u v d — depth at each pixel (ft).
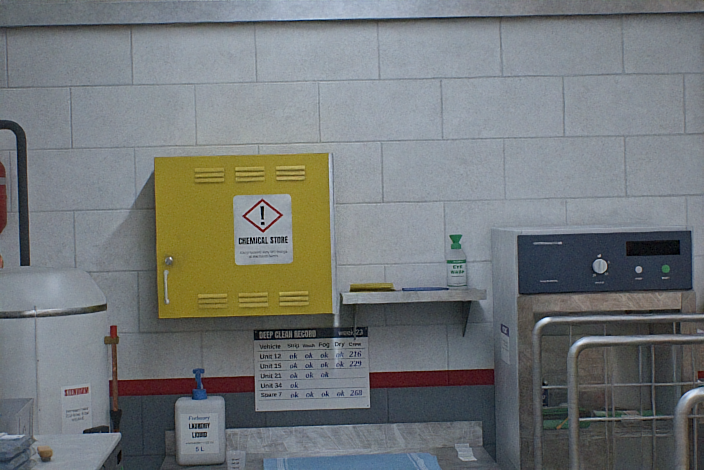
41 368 16.129
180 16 17.924
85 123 18.066
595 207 18.341
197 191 17.158
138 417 18.165
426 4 18.042
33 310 16.093
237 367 18.202
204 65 18.111
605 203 18.345
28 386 16.093
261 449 18.181
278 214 17.200
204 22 18.020
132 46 18.071
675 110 18.357
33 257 18.074
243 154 18.152
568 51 18.288
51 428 16.180
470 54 18.240
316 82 18.170
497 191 18.288
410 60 18.211
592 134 18.321
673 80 18.348
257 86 18.142
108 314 18.125
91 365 16.539
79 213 18.085
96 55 18.055
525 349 16.371
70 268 17.002
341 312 18.240
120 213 18.106
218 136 18.135
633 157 18.348
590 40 18.297
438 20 18.216
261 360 18.199
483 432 18.341
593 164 18.329
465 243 18.285
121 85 18.075
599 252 16.429
